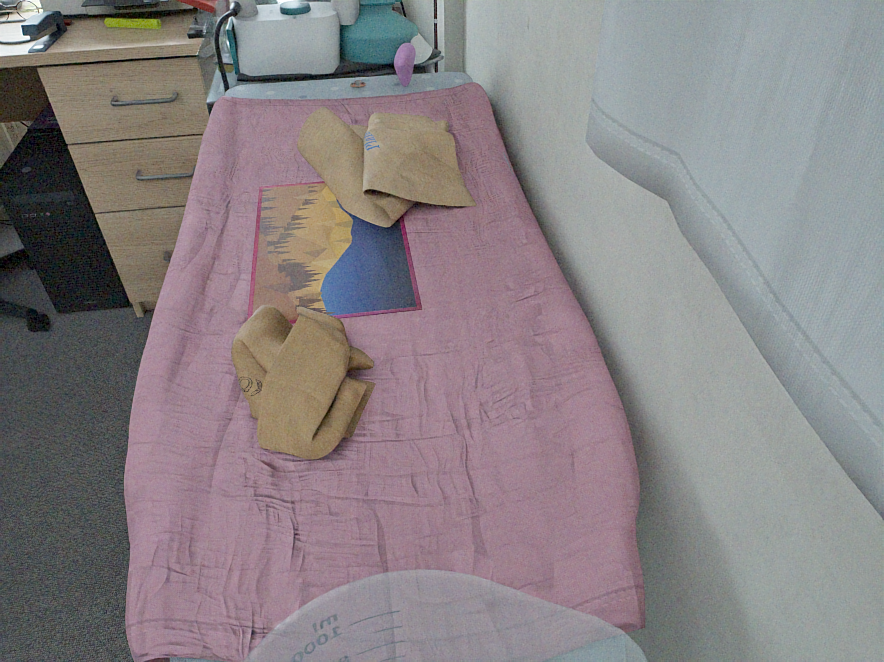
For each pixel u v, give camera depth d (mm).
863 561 269
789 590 323
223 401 464
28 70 1872
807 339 191
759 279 215
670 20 251
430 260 584
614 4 279
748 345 339
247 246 601
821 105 175
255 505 402
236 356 448
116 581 1306
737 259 229
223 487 412
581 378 476
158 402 454
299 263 580
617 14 277
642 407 487
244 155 729
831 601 291
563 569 370
